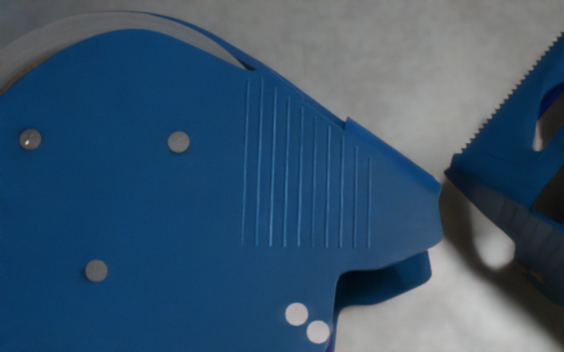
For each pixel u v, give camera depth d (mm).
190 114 472
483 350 521
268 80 473
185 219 464
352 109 543
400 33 549
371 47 548
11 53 486
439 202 534
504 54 546
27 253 463
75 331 457
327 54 548
